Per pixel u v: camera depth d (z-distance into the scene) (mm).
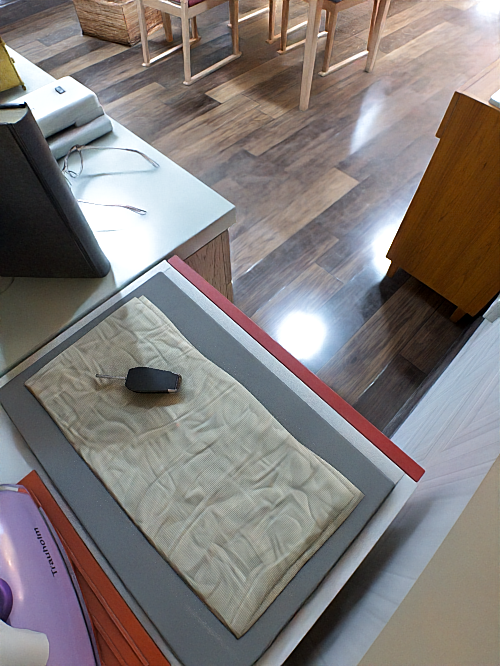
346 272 1656
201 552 352
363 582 408
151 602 334
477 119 963
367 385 1397
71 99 636
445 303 1574
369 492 380
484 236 1162
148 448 400
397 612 291
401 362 1442
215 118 2232
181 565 347
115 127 709
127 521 367
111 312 487
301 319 1538
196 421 414
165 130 2177
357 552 364
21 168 365
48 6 3095
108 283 526
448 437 569
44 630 283
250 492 378
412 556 351
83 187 625
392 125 2198
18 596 284
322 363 1442
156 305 492
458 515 333
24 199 401
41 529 348
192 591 338
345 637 336
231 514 368
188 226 579
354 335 1501
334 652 330
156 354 454
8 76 746
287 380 454
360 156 2051
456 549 289
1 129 328
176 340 463
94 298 514
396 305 1570
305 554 352
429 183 1186
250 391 434
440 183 1159
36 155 356
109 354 454
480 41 2767
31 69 828
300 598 335
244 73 2494
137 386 420
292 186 1930
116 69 2541
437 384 1150
